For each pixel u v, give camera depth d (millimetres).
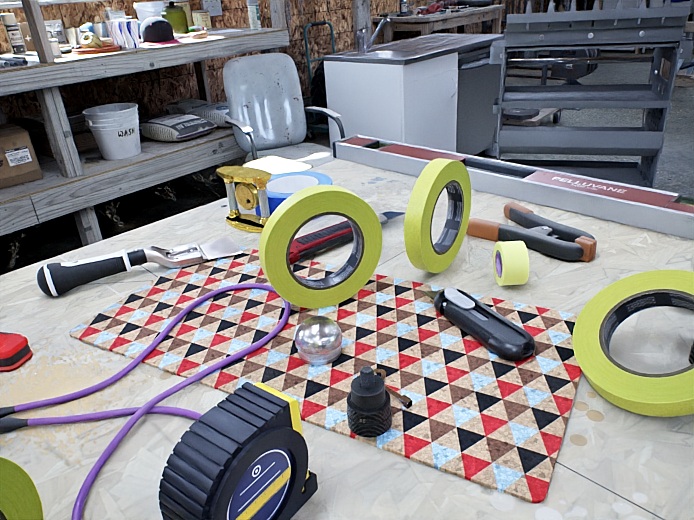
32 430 441
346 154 1030
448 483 372
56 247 3163
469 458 384
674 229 673
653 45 2160
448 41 3668
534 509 350
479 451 389
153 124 3291
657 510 344
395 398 438
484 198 825
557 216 750
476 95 3700
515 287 592
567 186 766
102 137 2945
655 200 704
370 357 493
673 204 689
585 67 5215
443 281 613
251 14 3379
